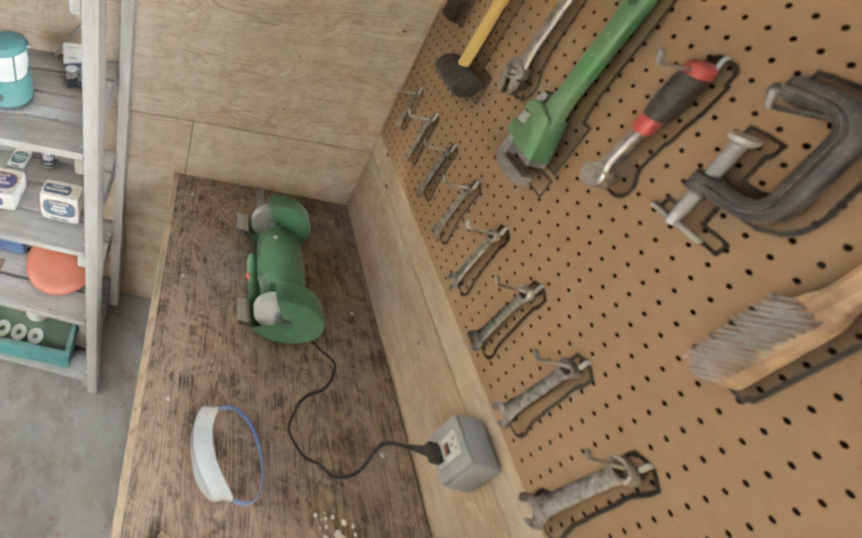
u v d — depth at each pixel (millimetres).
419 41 1216
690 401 476
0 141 1113
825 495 373
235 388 1068
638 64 589
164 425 999
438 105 1053
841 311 366
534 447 656
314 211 1536
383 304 1214
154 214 1823
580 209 641
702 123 505
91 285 1381
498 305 769
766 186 442
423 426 959
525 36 804
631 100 591
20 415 1736
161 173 1689
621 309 562
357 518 887
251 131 1498
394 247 1202
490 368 765
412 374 1029
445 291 919
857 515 355
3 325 1889
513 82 781
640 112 577
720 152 484
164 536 836
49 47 1482
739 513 424
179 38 1364
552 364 647
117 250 1881
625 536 518
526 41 800
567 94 656
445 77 936
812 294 383
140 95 1512
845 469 365
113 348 1960
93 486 1573
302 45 1293
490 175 839
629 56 604
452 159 965
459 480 763
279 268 1144
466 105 946
